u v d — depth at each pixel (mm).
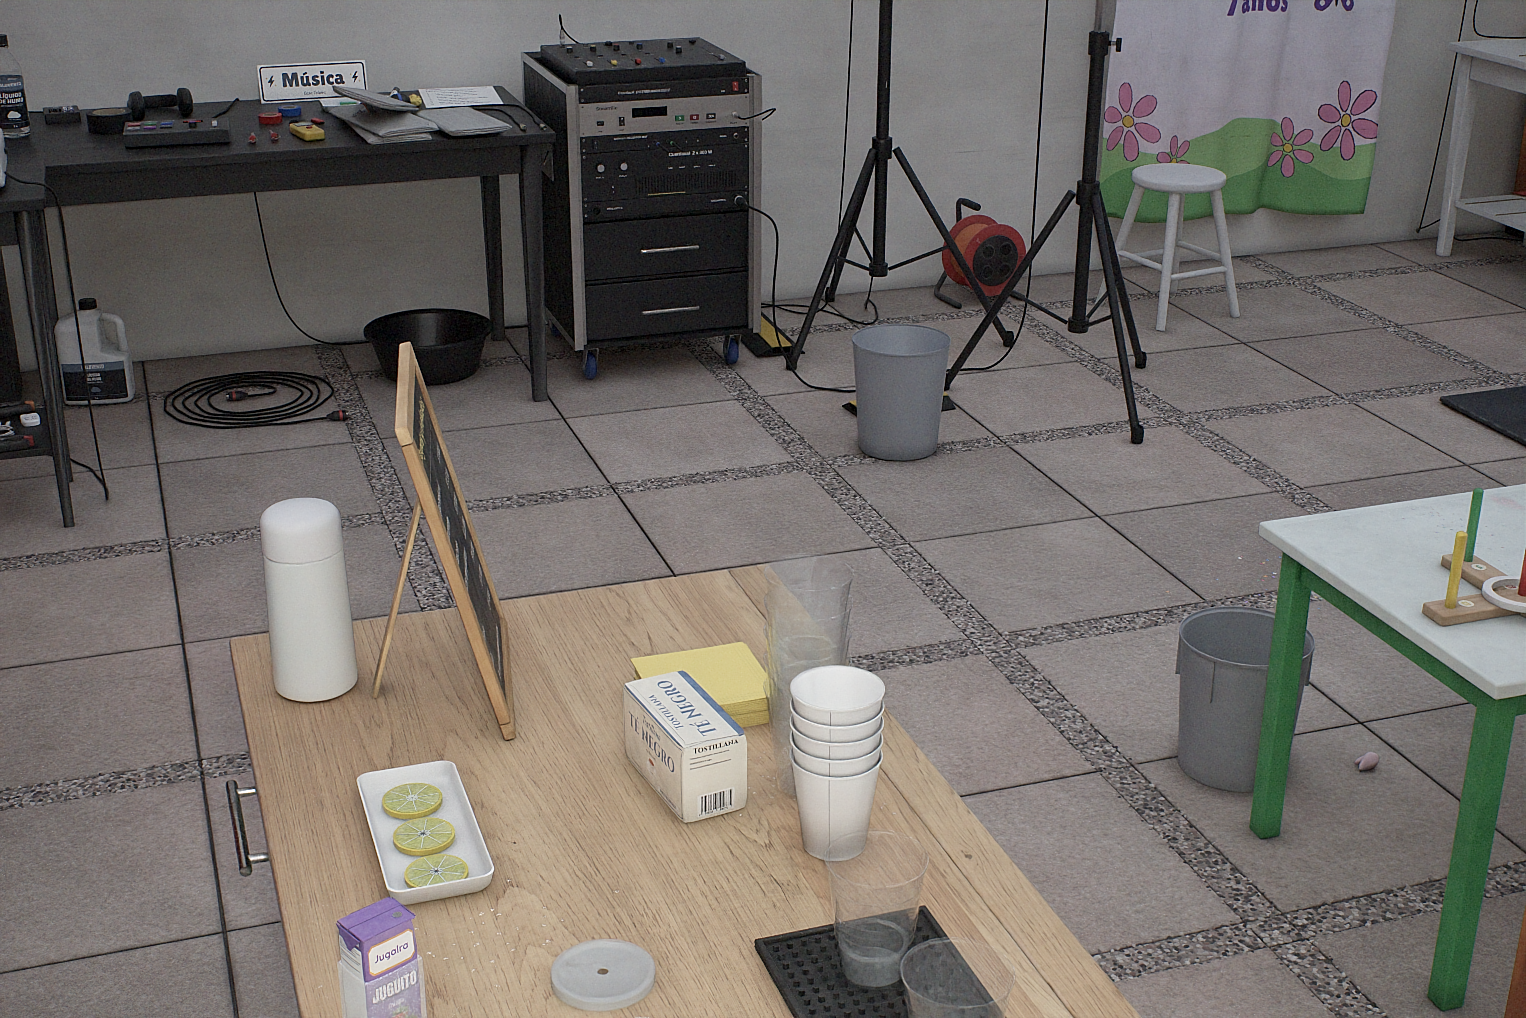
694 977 1511
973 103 6260
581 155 5218
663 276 5456
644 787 1773
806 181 6170
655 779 1757
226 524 4579
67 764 3554
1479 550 3058
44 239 5332
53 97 5338
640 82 5217
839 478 4872
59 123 5141
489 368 5645
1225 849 3311
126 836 3332
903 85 6156
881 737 1648
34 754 3587
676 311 5455
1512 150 7037
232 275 5684
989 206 6420
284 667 1904
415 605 4179
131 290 5604
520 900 1606
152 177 4812
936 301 6292
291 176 4924
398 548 4457
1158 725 3710
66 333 5243
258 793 1766
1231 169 6606
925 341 5057
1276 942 3068
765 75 5992
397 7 5551
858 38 6046
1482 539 3098
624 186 5291
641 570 4352
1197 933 3089
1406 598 2894
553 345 5847
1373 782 3518
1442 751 3623
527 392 5453
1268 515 4662
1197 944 3062
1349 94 6623
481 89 5606
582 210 5279
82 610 4147
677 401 5389
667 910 1594
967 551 4456
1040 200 6474
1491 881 3228
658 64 5247
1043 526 4593
